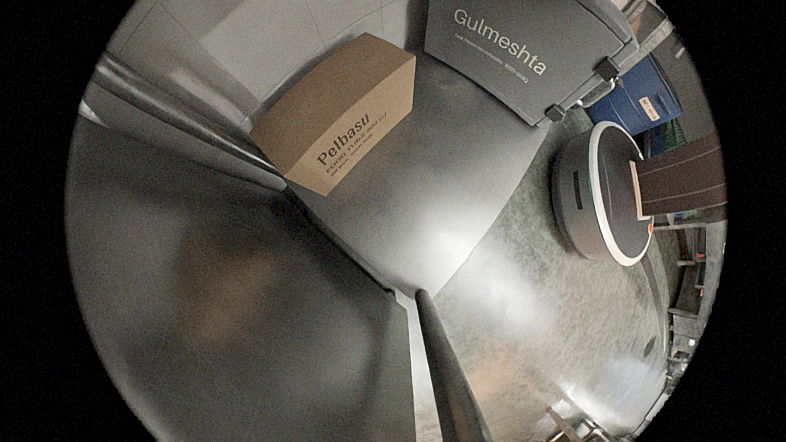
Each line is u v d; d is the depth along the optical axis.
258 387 0.086
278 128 0.288
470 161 0.465
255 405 0.071
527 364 0.577
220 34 0.147
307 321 0.203
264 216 0.341
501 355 0.593
